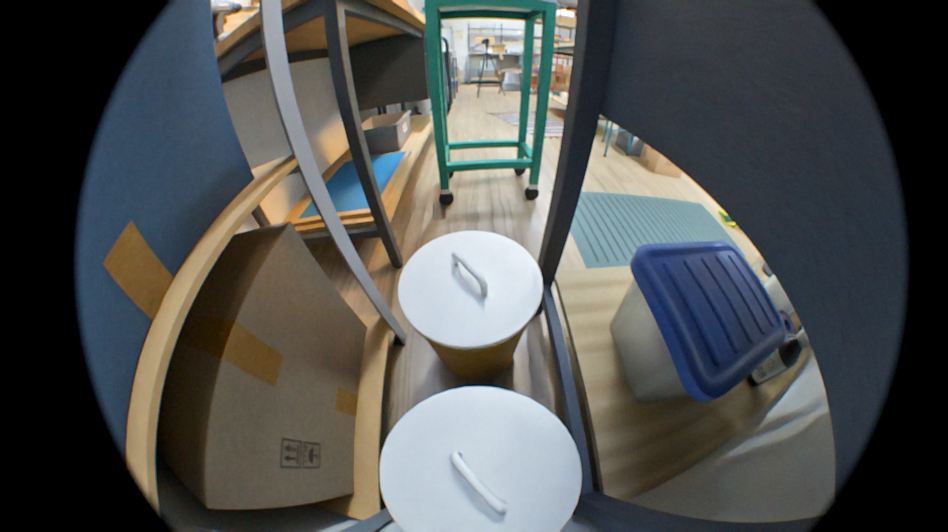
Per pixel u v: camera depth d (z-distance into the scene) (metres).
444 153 0.865
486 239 0.448
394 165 0.908
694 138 0.132
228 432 0.093
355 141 0.453
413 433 0.225
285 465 0.151
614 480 0.251
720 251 0.345
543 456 0.210
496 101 2.990
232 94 0.314
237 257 0.218
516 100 3.110
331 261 0.828
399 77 1.044
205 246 0.105
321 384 0.298
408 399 0.517
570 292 0.520
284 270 0.254
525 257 0.420
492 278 0.386
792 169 0.051
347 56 0.311
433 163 1.393
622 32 0.164
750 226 0.095
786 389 0.286
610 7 0.145
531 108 2.680
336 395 0.333
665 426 0.301
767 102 0.052
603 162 1.498
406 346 0.617
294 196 0.808
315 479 0.189
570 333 0.459
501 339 0.320
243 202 0.147
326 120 0.961
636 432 0.305
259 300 0.199
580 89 0.241
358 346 0.459
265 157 0.583
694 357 0.209
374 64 0.946
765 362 0.269
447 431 0.231
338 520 0.203
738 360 0.195
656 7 0.097
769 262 0.081
